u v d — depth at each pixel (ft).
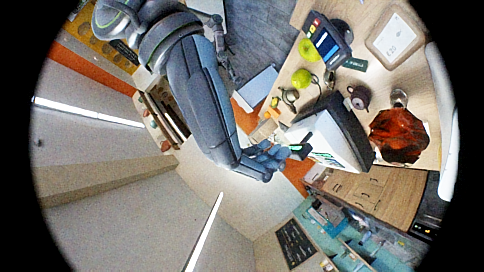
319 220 4.750
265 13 3.207
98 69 3.730
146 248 2.458
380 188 2.660
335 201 4.742
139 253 2.017
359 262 1.713
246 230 9.005
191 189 9.028
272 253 6.277
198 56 0.209
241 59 8.095
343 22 0.491
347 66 0.786
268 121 4.277
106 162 2.897
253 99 5.935
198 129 0.306
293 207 9.141
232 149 0.291
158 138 8.590
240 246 7.233
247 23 4.387
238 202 9.115
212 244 5.604
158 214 4.484
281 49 4.589
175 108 22.545
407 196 1.171
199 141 0.332
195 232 5.526
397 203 1.478
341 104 1.227
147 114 8.778
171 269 2.435
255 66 7.573
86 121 2.760
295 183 9.232
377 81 0.637
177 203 6.393
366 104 0.853
